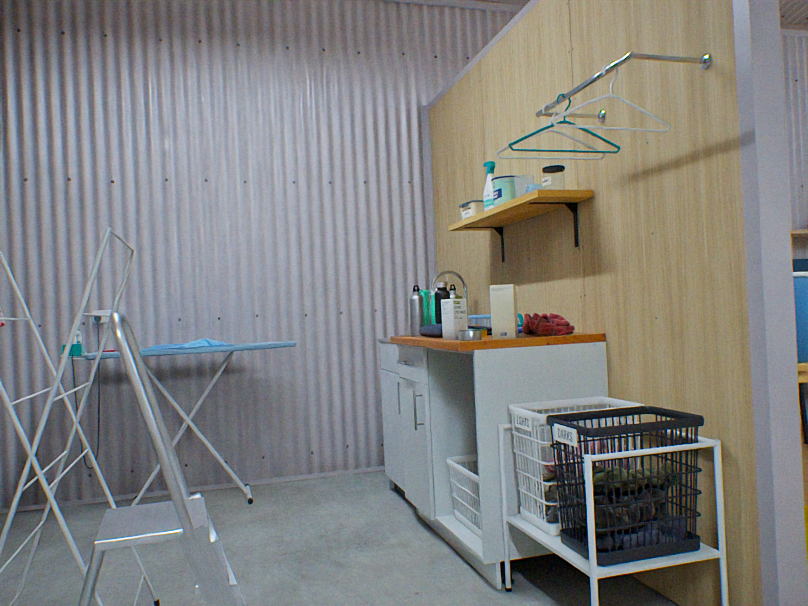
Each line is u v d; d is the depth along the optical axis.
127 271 2.405
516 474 2.445
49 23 3.868
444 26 4.536
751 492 1.891
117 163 3.968
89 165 3.925
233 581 1.910
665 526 1.948
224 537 3.150
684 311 2.127
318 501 3.690
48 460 3.833
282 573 2.671
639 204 2.325
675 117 2.128
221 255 4.108
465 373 2.984
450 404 2.962
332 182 4.312
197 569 1.560
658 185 2.223
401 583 2.517
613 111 2.449
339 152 4.321
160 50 4.031
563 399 2.504
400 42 4.453
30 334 3.811
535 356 2.475
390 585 2.503
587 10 2.584
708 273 2.017
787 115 5.334
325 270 4.292
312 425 4.254
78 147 3.907
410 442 3.194
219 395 4.096
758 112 1.824
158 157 4.032
